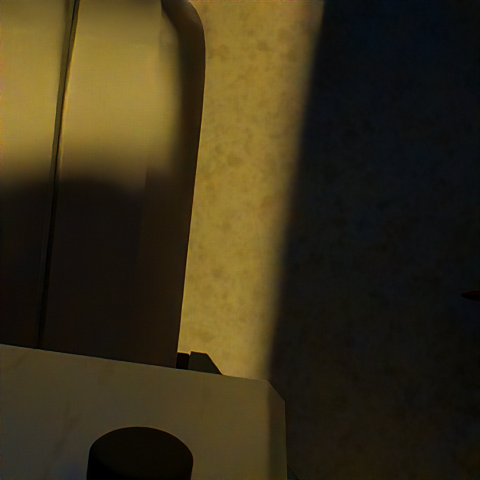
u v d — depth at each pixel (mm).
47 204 87
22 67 86
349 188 235
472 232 225
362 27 237
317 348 234
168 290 91
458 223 226
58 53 87
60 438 59
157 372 69
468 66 228
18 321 87
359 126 235
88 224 88
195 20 96
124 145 88
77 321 88
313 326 235
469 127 227
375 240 232
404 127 232
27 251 87
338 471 230
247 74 245
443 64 230
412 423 225
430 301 226
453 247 226
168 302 91
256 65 245
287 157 240
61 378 65
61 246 87
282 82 242
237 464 60
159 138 89
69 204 87
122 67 89
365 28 237
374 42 236
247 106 245
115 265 88
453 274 225
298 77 241
